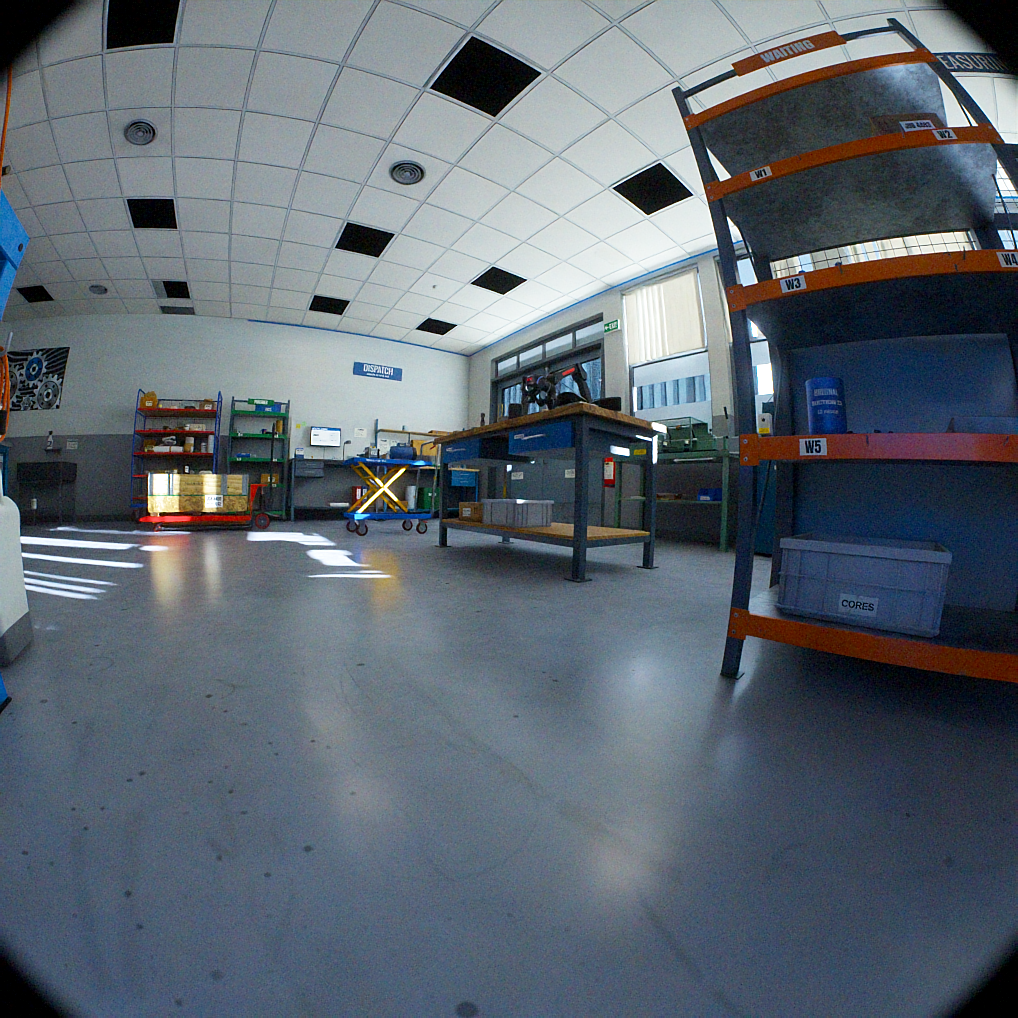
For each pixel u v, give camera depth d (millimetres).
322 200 2692
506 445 2736
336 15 827
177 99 985
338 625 1120
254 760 447
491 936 228
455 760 530
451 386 7219
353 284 4414
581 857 335
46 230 1336
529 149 2261
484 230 3438
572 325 5212
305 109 1570
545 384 2274
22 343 2469
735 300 746
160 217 2152
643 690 762
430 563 2314
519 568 2233
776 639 701
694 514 3804
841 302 639
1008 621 382
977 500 548
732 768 464
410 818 394
